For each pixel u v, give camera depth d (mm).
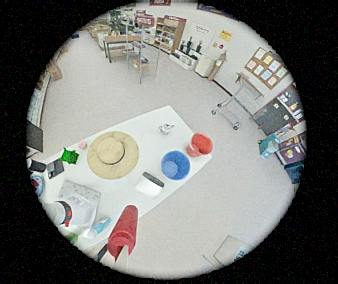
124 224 150
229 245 847
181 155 570
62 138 1176
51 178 408
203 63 2941
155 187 560
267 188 1570
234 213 1205
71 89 1698
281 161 2041
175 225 1013
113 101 1766
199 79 3184
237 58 2292
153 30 3794
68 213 284
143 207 496
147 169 614
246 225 1119
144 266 685
